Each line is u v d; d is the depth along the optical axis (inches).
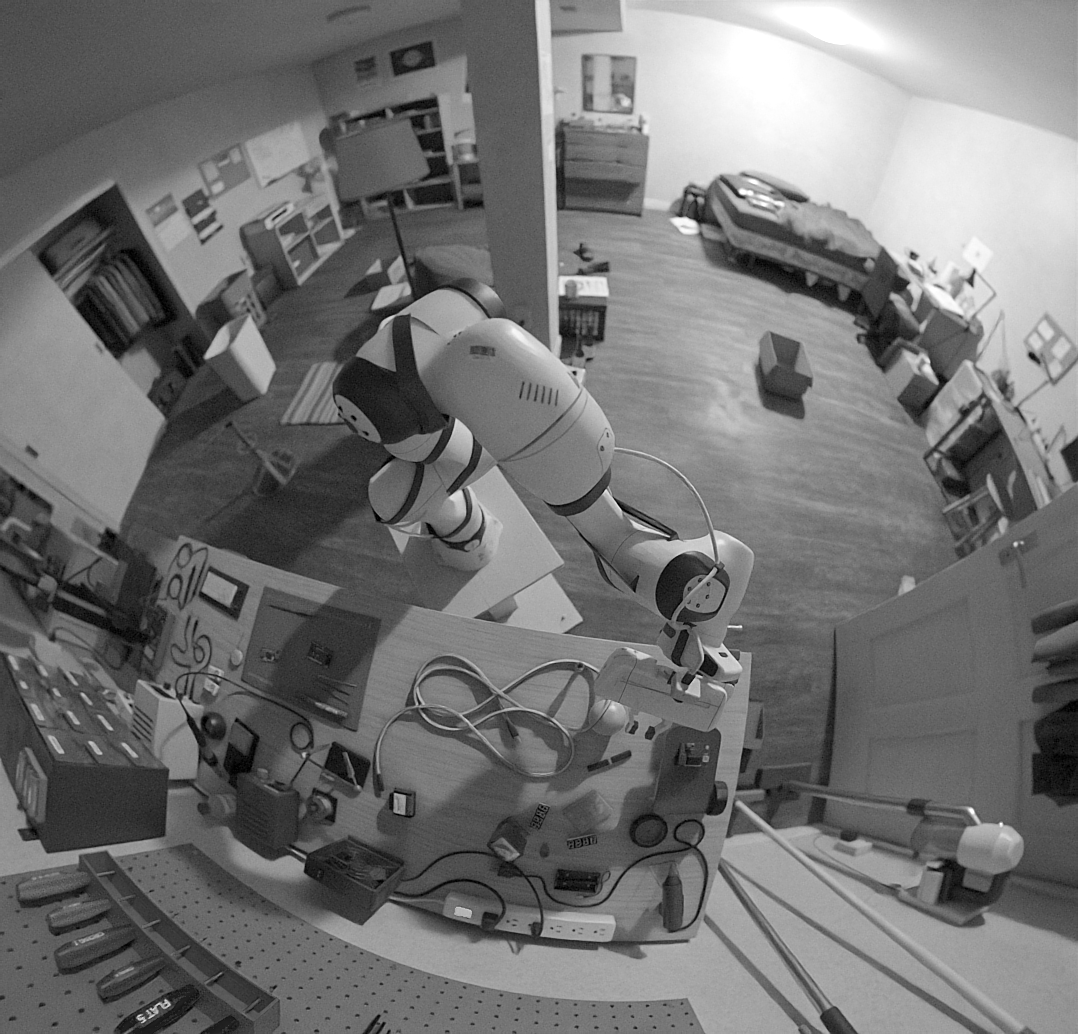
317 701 24.98
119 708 19.30
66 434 46.22
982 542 58.32
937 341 75.07
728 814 20.66
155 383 84.07
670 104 85.35
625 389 78.98
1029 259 28.05
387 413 13.33
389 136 29.45
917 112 39.81
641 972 12.36
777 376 73.75
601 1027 6.98
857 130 63.41
